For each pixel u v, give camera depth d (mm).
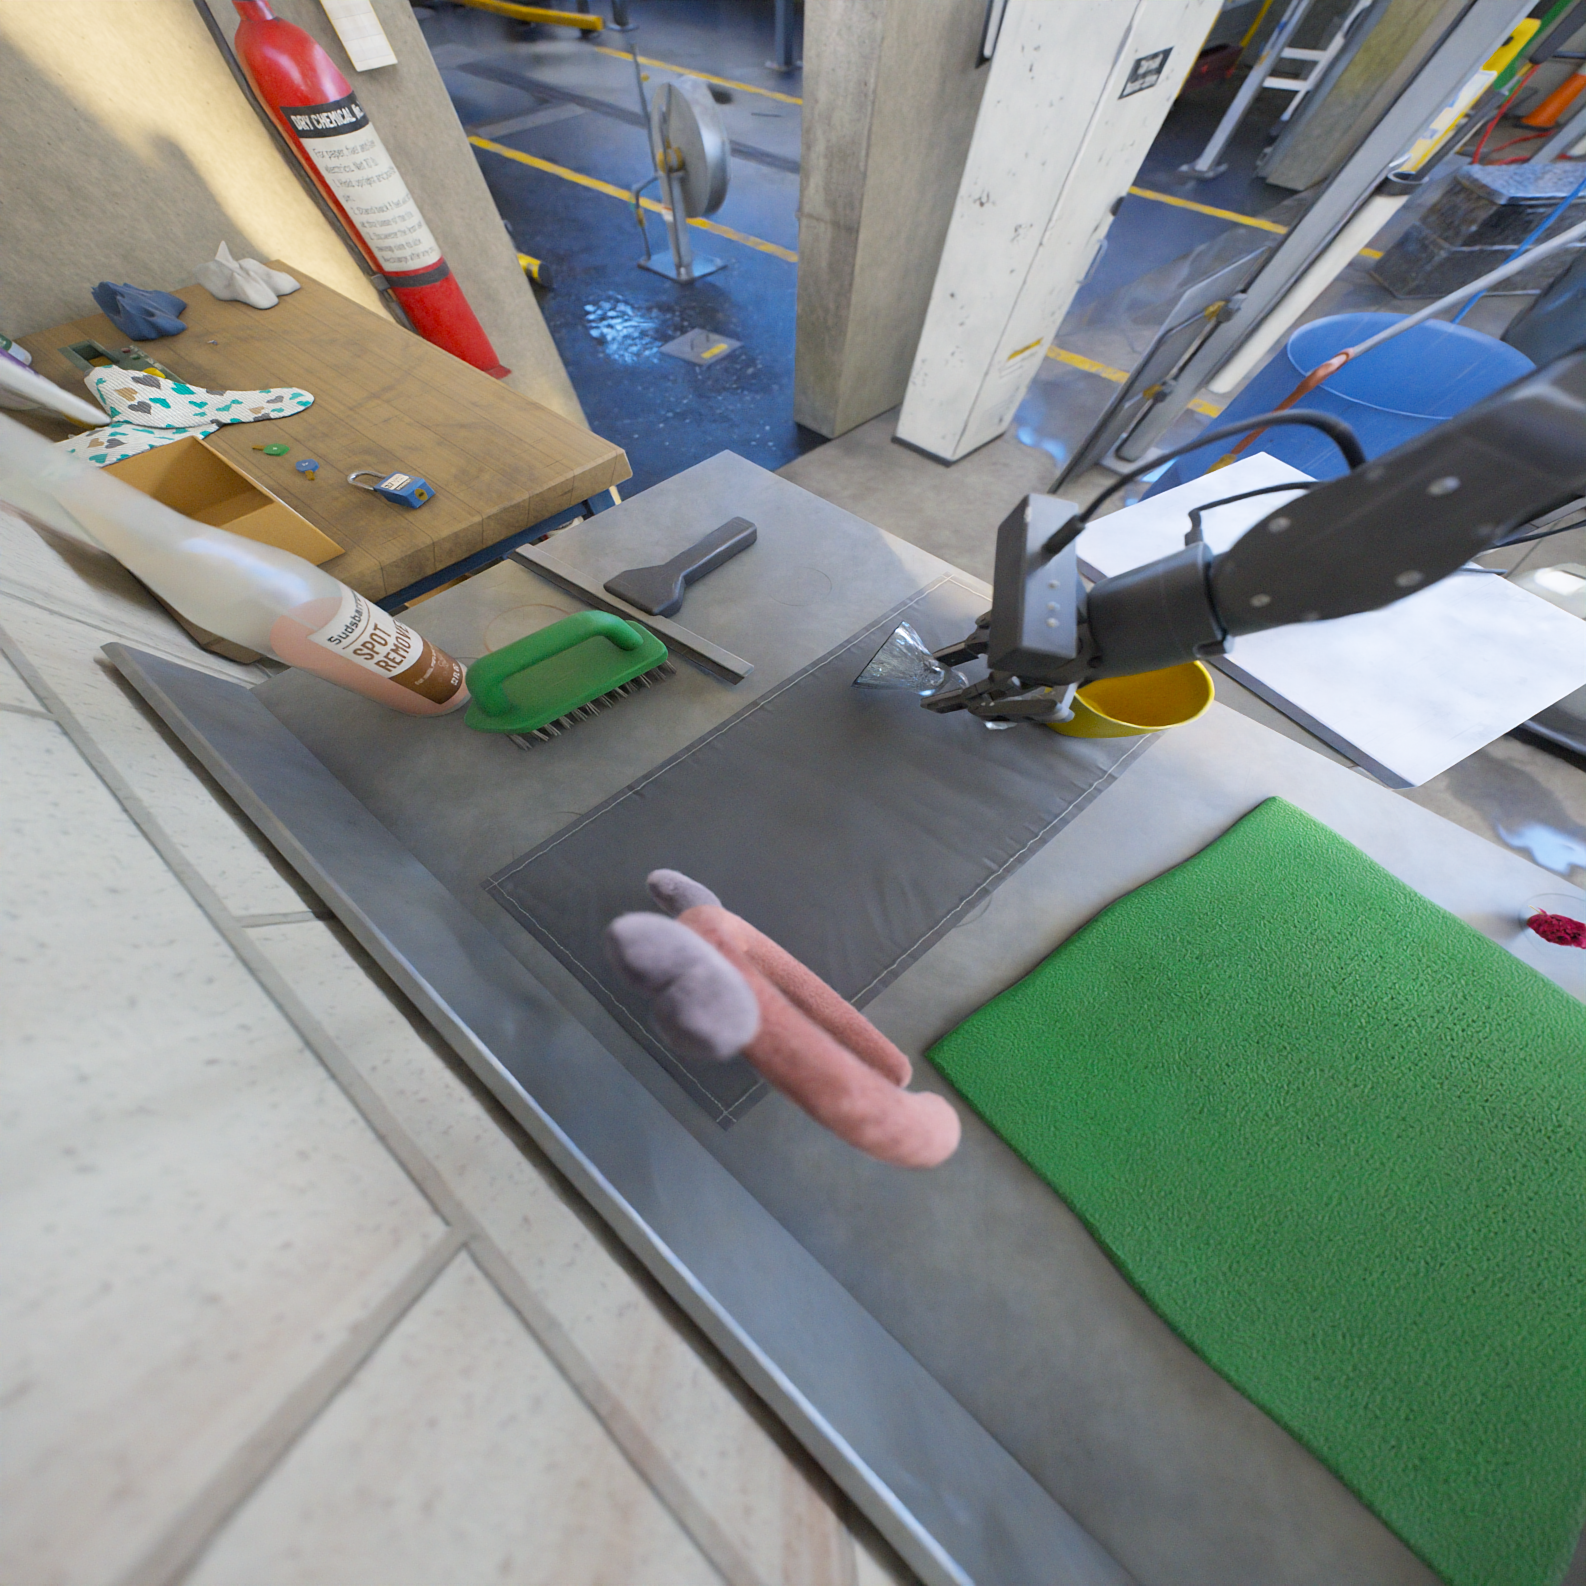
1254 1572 202
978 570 1572
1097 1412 220
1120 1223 243
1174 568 203
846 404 1728
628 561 431
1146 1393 223
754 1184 254
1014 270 1212
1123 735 302
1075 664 252
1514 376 873
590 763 352
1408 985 286
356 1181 151
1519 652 425
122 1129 126
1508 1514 204
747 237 2486
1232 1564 202
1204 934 298
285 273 645
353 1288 129
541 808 339
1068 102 956
